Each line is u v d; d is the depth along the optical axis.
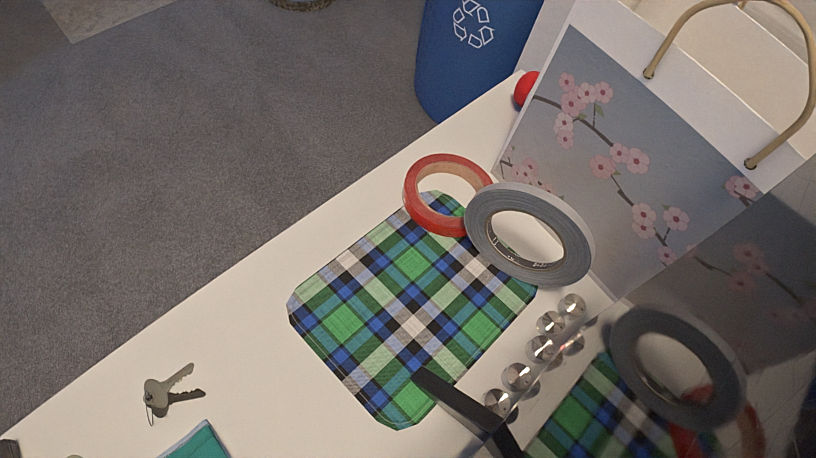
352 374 0.402
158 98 1.561
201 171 1.434
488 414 0.353
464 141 0.565
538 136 0.454
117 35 1.699
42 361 1.079
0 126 1.413
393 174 0.523
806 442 0.071
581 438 0.175
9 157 1.359
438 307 0.446
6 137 1.395
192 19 1.797
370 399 0.394
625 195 0.401
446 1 1.305
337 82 1.717
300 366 0.402
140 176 1.393
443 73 1.484
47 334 1.115
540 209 0.379
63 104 1.494
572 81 0.389
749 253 0.170
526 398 0.331
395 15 1.981
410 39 1.909
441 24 1.375
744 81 0.381
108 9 1.759
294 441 0.370
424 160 0.516
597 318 0.344
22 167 1.348
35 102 1.483
